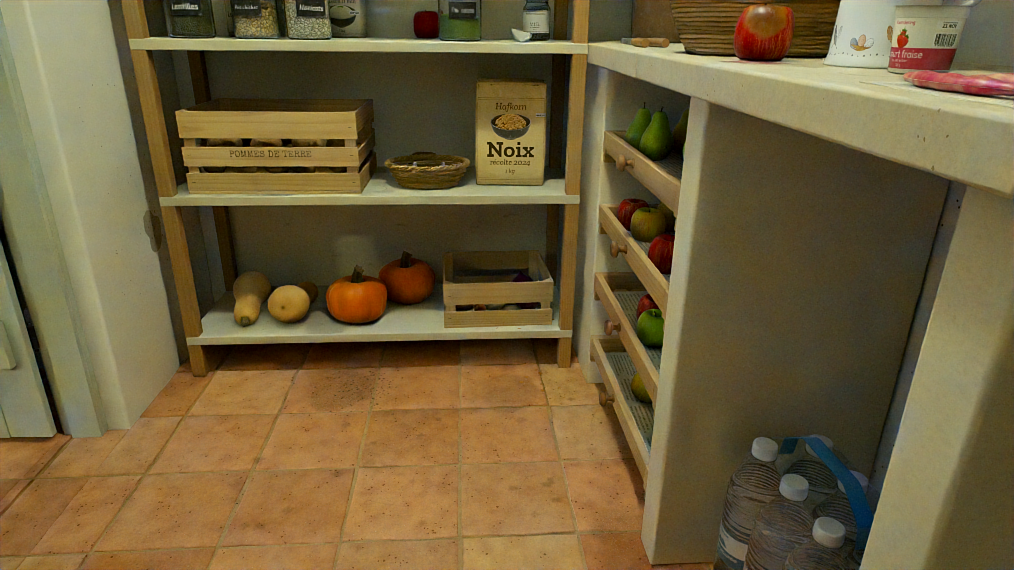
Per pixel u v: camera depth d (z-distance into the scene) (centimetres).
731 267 96.6
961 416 43.3
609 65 132.4
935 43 62.9
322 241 203.2
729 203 92.8
